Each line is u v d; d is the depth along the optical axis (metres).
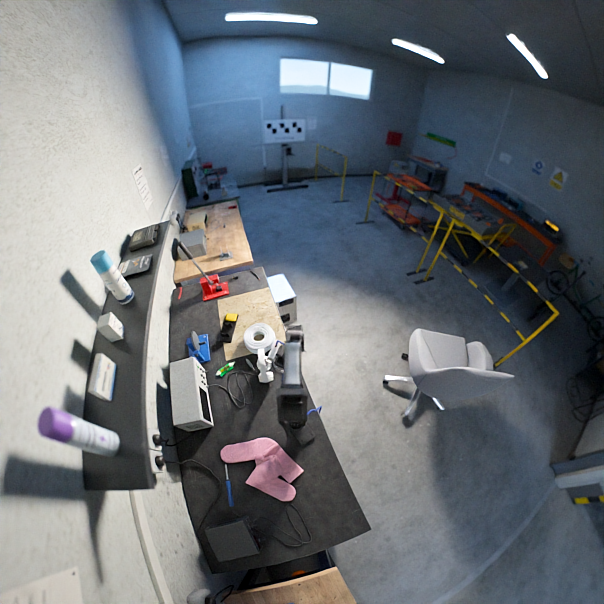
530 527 0.728
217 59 2.596
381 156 5.572
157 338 1.014
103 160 0.629
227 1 1.094
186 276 1.520
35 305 0.287
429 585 0.623
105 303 0.614
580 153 1.681
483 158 3.740
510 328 2.323
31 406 0.201
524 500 0.941
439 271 3.029
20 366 0.205
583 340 2.118
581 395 1.517
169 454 0.700
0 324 0.172
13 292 0.218
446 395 1.124
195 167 2.602
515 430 1.448
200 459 0.747
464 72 2.931
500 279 3.000
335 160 5.270
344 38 2.650
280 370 1.069
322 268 2.932
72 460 0.246
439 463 1.364
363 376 1.934
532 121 2.262
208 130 3.665
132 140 0.916
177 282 1.519
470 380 0.910
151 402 0.748
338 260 3.064
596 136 1.250
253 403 0.953
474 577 0.573
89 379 0.424
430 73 3.733
